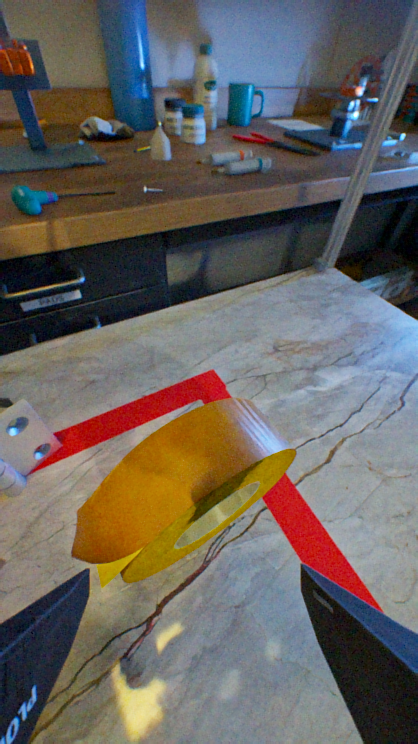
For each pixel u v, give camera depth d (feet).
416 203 6.178
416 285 5.041
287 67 3.276
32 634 0.231
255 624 0.652
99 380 1.101
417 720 0.182
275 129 2.989
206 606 0.670
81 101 2.627
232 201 1.665
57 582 0.689
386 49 3.661
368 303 1.508
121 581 0.695
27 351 1.188
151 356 1.195
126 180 1.720
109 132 2.272
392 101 1.157
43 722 0.548
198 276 4.734
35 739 0.534
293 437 0.970
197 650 0.620
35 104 2.505
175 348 1.232
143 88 2.473
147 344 1.242
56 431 0.952
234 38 2.882
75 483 0.843
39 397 1.039
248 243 4.755
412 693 0.186
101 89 2.636
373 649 0.219
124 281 1.802
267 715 0.564
